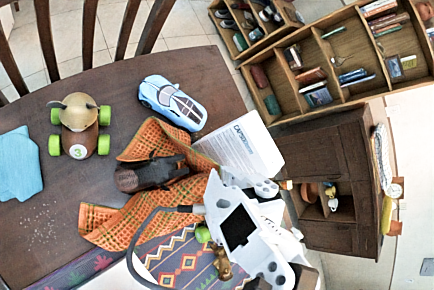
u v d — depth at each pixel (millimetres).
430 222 946
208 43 1378
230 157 283
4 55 155
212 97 399
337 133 1041
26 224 177
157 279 285
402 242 1203
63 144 203
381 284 1495
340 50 1069
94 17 237
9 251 149
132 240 126
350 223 1214
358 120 913
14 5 454
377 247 1056
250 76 1484
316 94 1265
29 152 183
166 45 1160
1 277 128
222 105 413
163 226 267
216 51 421
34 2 127
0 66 512
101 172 260
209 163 258
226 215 140
